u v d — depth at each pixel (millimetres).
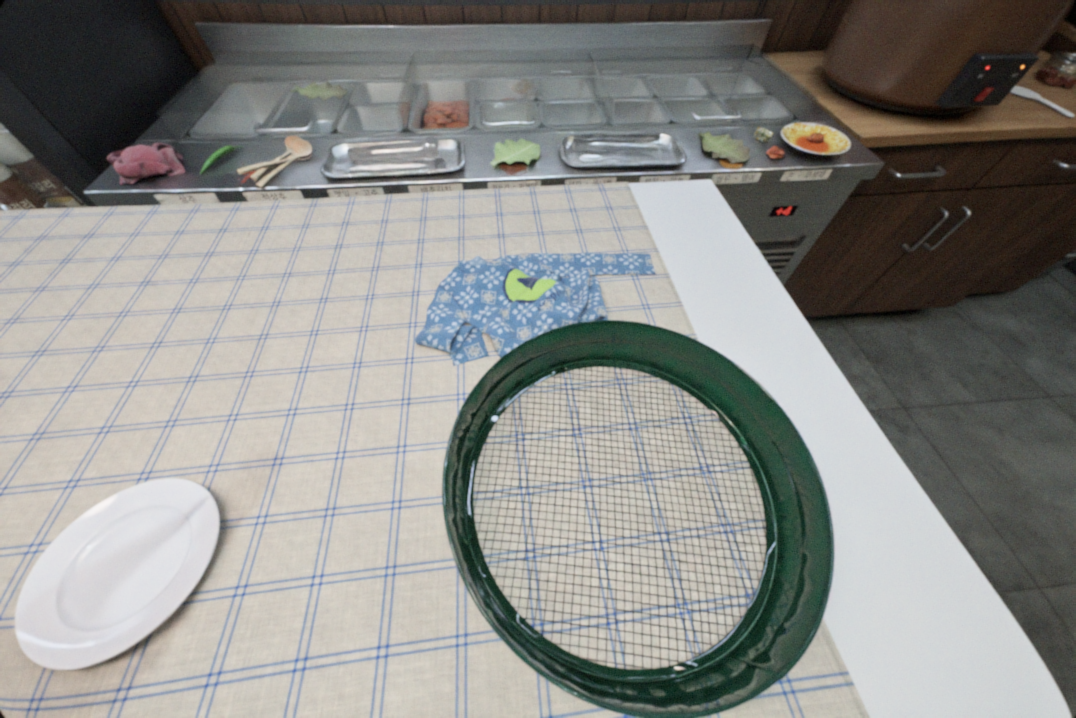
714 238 699
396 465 448
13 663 341
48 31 830
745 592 378
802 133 995
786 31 1319
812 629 302
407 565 388
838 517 423
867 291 1555
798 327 580
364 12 1175
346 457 452
